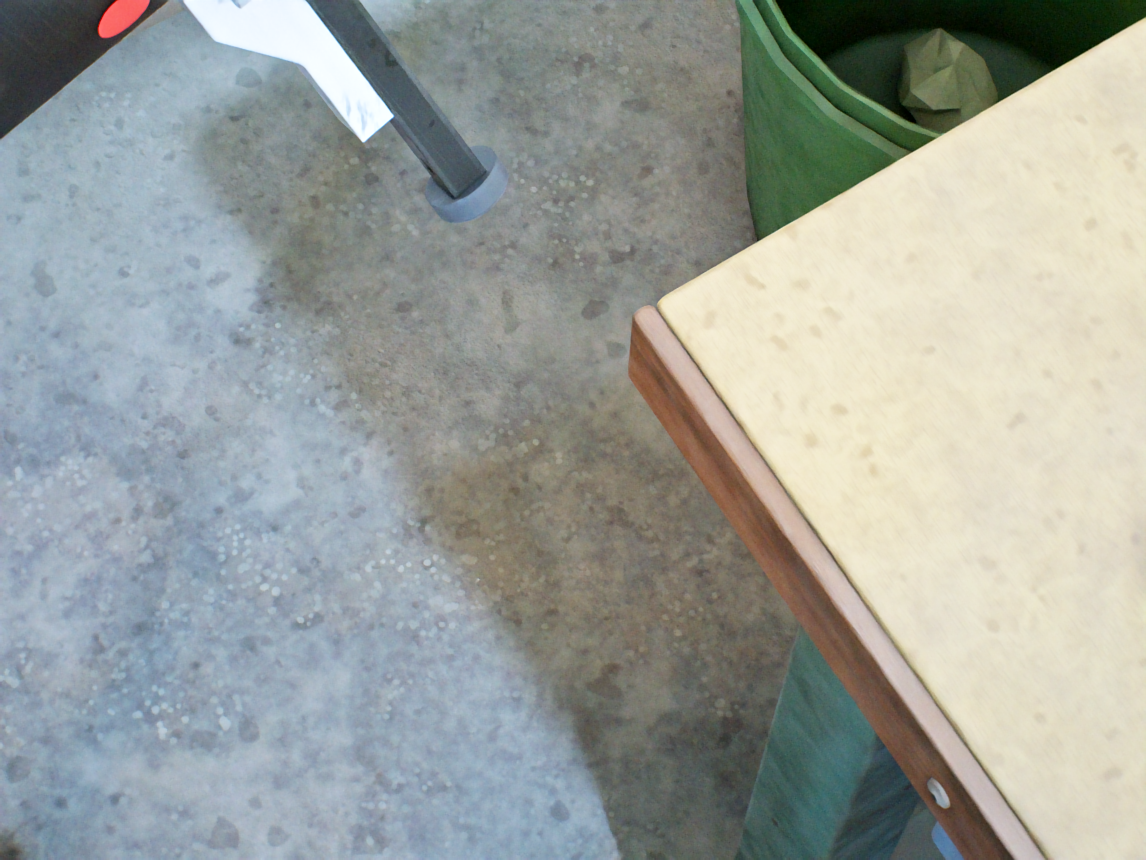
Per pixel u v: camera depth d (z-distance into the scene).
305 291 1.497
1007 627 0.565
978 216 0.607
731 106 1.556
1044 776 0.551
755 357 0.590
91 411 1.461
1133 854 0.545
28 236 1.506
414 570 1.428
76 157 1.528
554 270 1.507
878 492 0.577
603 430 1.466
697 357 0.590
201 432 1.458
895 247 0.603
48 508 1.436
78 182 1.522
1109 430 0.585
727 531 1.443
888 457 0.581
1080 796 0.550
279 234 1.511
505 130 1.545
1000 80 1.565
